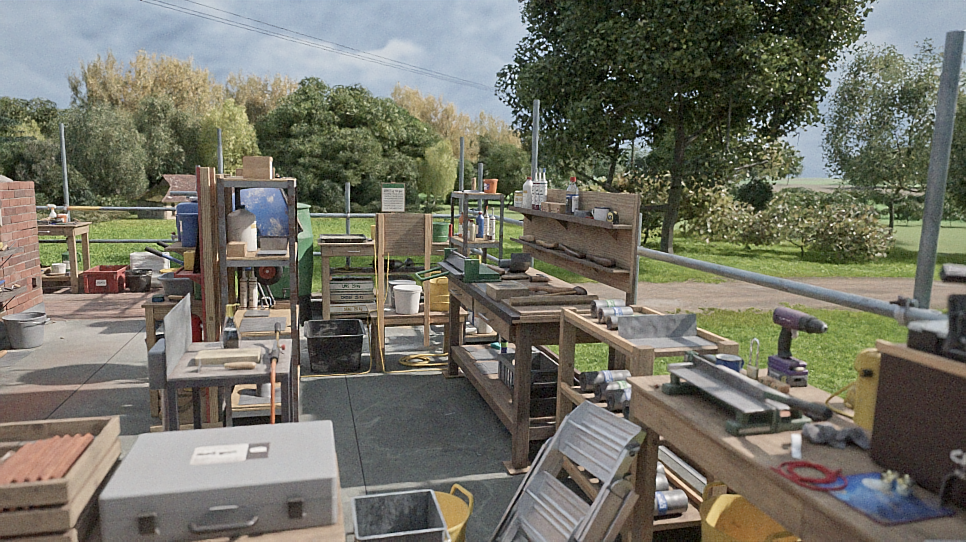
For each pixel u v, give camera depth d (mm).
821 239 37134
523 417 3352
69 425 1836
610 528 2098
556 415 3302
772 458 1618
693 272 29712
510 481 3278
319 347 4938
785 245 49905
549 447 2511
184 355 2577
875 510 1361
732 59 27801
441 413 4199
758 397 1836
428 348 5777
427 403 4378
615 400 2878
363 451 3598
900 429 1517
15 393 4385
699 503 2825
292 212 3756
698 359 2118
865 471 1556
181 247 3949
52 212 8132
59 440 1755
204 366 2379
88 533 1608
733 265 32734
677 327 2774
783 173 28011
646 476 2211
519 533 2474
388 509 2187
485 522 2883
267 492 1625
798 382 2186
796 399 1687
